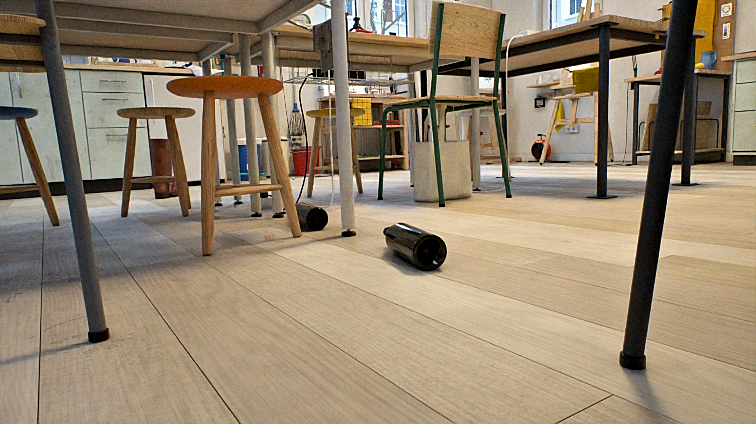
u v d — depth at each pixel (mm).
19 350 705
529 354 623
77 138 3556
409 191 2818
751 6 4054
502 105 3476
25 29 722
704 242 1213
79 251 720
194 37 1860
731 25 4126
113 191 3764
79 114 3550
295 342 692
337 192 2942
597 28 2140
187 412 518
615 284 900
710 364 577
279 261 1195
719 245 1175
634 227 1446
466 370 586
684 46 500
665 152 522
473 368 591
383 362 617
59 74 720
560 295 850
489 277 980
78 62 3986
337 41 1416
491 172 4197
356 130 5297
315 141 2665
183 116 2203
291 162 5039
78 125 3552
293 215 1492
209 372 609
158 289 992
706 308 760
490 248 1243
